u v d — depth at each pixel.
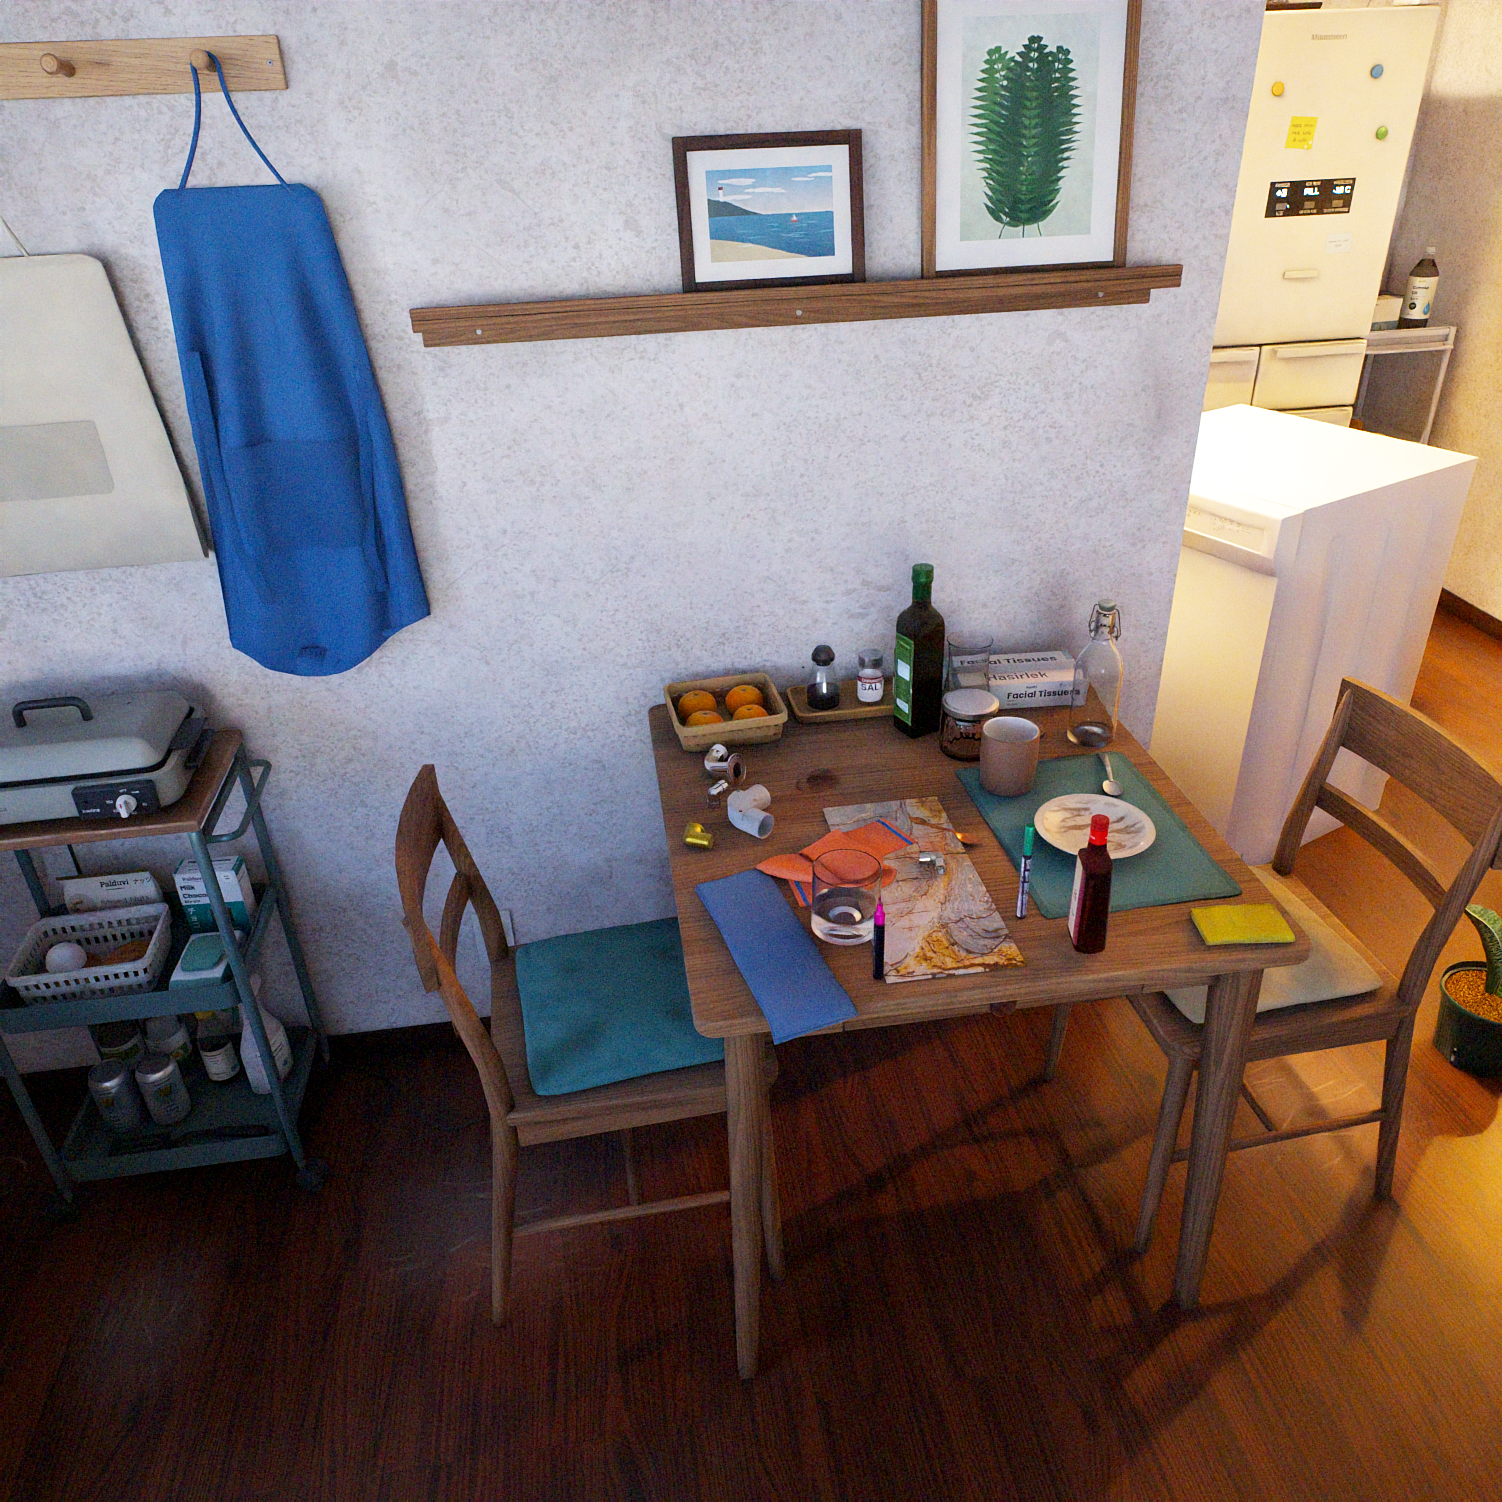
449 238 1.633
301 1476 1.622
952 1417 1.662
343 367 1.659
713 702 1.931
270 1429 1.680
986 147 1.638
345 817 2.055
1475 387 3.757
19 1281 1.903
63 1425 1.695
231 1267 1.912
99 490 1.681
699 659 2.003
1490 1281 1.818
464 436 1.767
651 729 1.944
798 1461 1.617
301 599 1.815
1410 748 1.781
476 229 1.632
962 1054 2.269
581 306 1.602
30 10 1.444
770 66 1.587
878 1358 1.742
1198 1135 1.634
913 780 1.777
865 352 1.791
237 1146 1.981
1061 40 1.602
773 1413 1.676
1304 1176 1.998
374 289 1.651
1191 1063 1.697
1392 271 4.083
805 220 1.659
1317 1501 1.551
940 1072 2.231
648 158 1.620
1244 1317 1.779
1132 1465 1.598
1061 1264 1.867
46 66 1.414
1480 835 1.641
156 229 1.539
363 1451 1.648
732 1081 1.437
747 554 1.923
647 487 1.845
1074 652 2.102
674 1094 1.626
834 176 1.646
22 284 1.544
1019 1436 1.637
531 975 1.805
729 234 1.651
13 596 1.787
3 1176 2.089
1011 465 1.913
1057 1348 1.746
